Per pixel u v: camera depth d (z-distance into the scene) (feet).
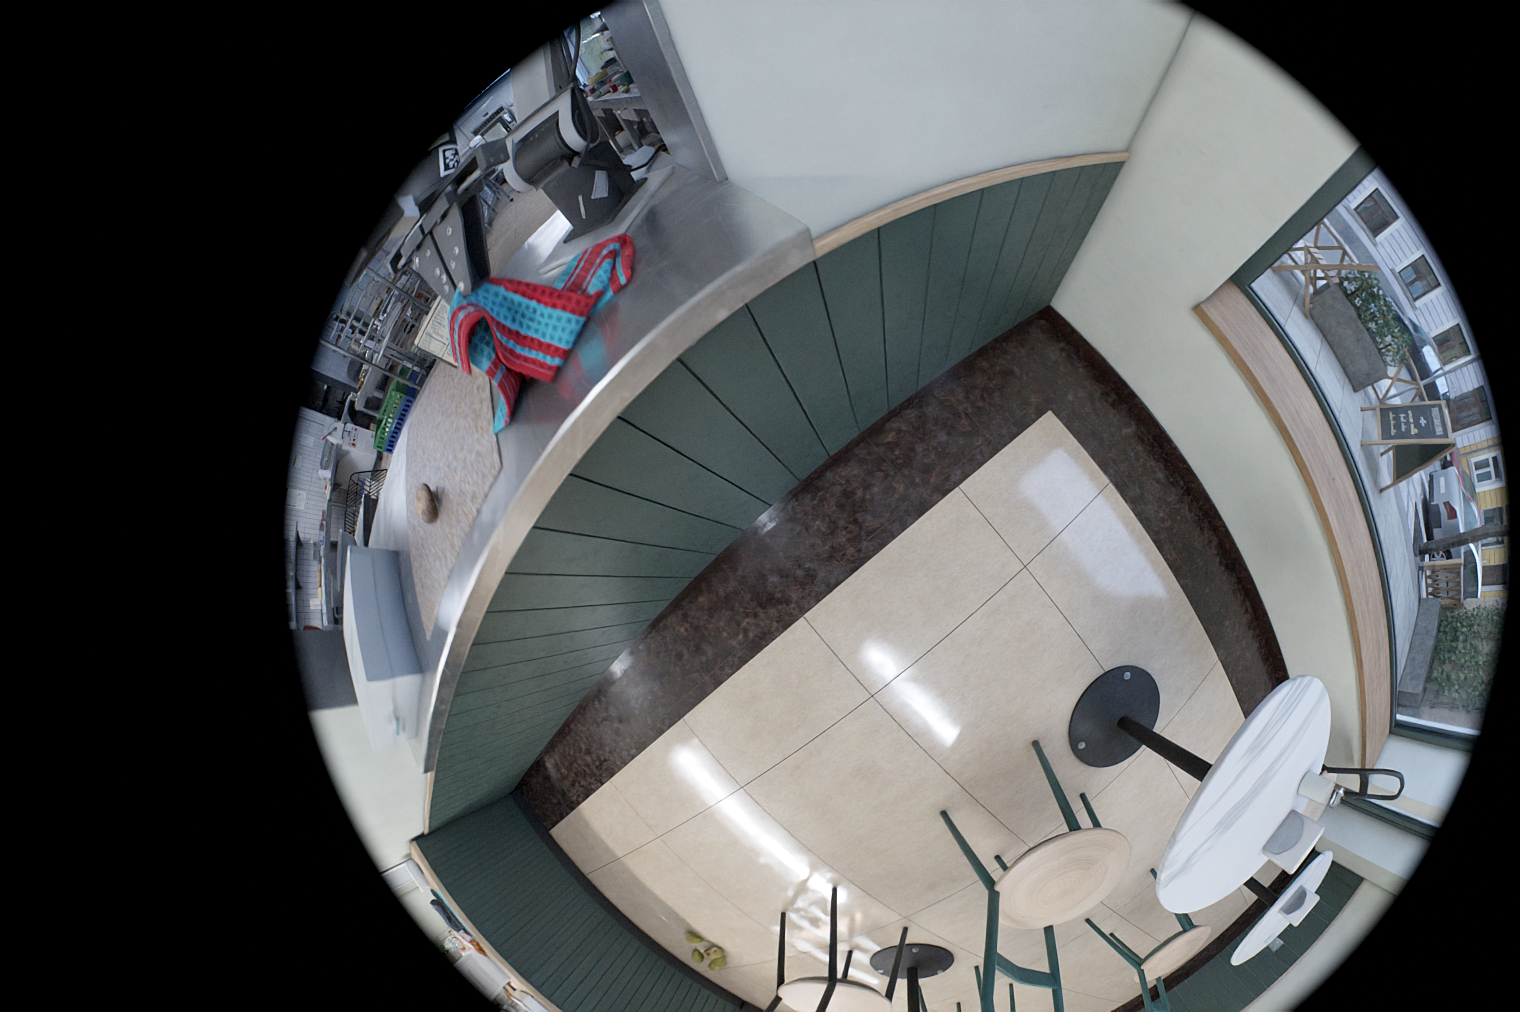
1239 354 1.992
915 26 0.334
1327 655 2.413
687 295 0.665
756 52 0.299
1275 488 2.485
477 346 0.395
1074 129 1.080
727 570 3.721
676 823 3.429
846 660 3.644
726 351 1.459
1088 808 3.140
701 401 1.619
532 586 1.455
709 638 3.658
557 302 0.531
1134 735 3.039
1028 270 2.603
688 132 0.497
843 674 3.632
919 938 3.260
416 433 0.657
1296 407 1.957
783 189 0.896
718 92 0.388
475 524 0.621
